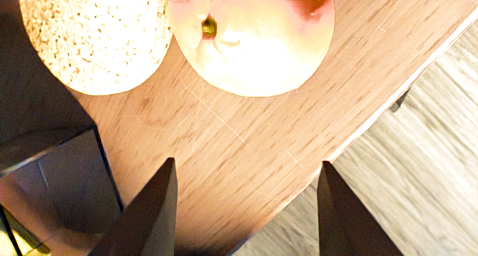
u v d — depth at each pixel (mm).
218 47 138
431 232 853
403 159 830
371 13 164
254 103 202
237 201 226
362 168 878
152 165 246
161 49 208
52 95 268
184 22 144
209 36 141
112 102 244
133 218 82
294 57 143
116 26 200
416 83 770
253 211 224
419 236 868
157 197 87
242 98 204
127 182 262
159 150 240
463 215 809
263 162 211
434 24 154
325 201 94
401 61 165
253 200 221
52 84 264
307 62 148
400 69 166
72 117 266
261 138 206
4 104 300
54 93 266
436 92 758
